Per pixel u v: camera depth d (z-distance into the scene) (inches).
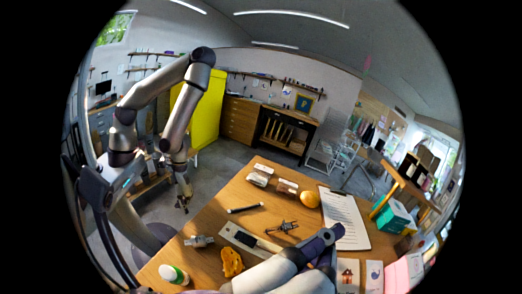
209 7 62.20
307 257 2.72
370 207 17.37
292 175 21.49
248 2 60.41
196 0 43.35
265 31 128.47
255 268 2.34
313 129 77.16
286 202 15.58
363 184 91.36
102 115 25.18
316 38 108.75
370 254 8.52
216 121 85.11
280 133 100.44
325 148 85.81
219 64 106.66
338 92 81.83
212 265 6.87
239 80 107.12
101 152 15.88
